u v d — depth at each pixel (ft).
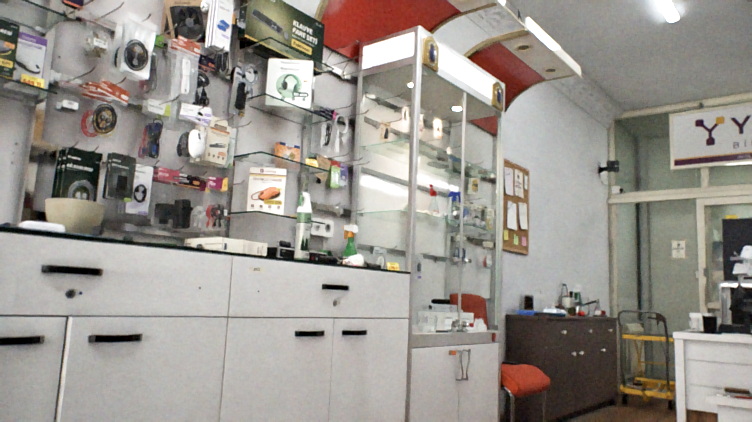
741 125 18.786
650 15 14.380
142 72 6.459
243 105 7.679
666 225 23.586
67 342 4.808
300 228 7.391
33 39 5.851
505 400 14.090
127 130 6.868
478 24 14.041
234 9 7.721
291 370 6.759
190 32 7.284
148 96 7.104
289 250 7.641
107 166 6.186
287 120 8.891
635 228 23.863
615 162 19.965
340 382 7.395
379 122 10.334
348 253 9.228
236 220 8.034
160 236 7.124
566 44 16.185
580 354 15.269
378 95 10.394
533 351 13.768
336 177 9.396
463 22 13.518
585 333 15.647
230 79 7.698
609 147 21.564
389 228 10.426
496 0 10.086
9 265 4.544
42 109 6.049
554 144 17.482
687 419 12.049
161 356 5.471
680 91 19.231
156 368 5.423
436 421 9.084
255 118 8.401
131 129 6.908
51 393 4.729
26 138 6.004
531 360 13.767
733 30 14.939
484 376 10.352
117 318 5.142
